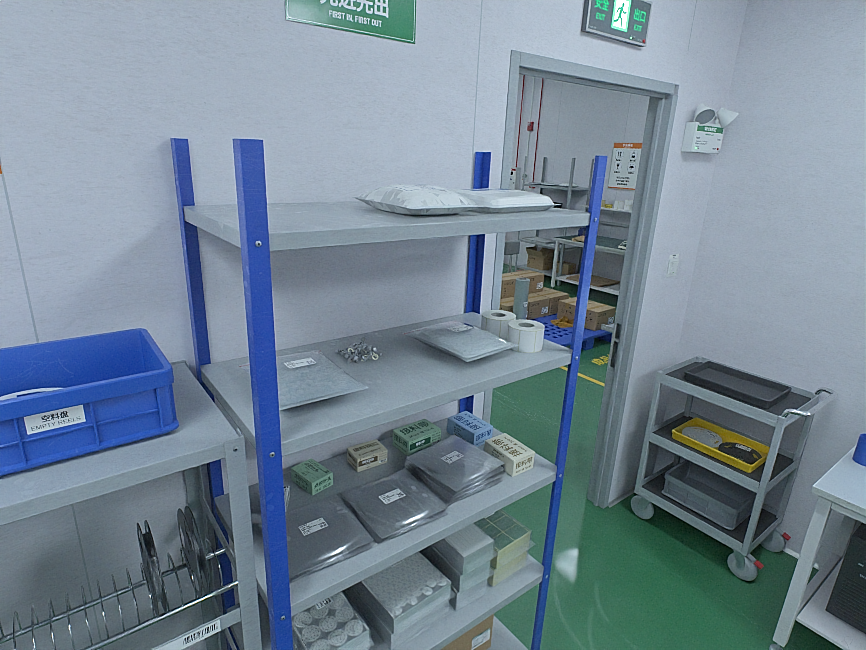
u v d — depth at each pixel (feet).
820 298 7.417
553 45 5.503
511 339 4.684
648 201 7.566
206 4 3.508
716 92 7.710
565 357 4.615
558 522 8.756
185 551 3.542
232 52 3.682
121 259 3.612
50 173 3.249
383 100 4.487
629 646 6.570
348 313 4.858
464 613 4.931
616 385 8.470
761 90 7.590
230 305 4.163
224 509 4.353
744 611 7.152
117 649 4.372
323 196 4.392
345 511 4.275
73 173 3.319
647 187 7.496
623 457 9.099
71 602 4.038
